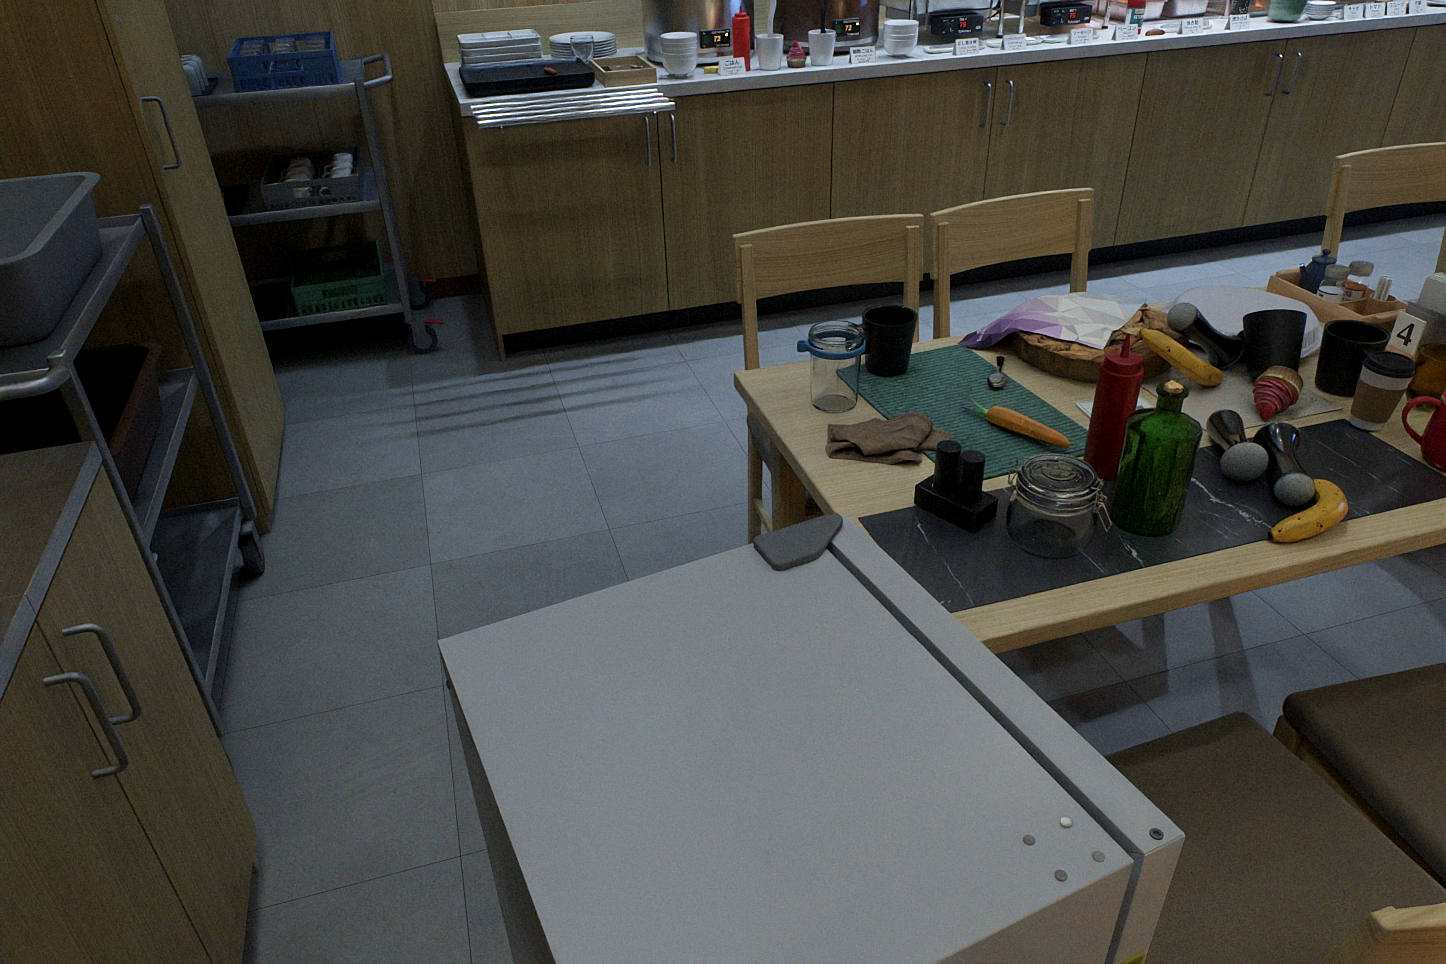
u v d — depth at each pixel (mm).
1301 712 1416
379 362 3504
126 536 1374
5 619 1010
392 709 2079
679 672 908
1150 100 3685
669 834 759
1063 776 799
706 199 3380
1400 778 1303
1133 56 3575
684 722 856
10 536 1135
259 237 3681
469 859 1764
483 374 3399
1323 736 1379
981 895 708
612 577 2433
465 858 1766
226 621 2336
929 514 1345
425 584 2432
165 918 1256
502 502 2728
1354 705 1413
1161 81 3658
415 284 3835
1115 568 1235
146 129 2094
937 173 3582
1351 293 1838
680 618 971
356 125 3588
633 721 859
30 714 1011
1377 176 2508
